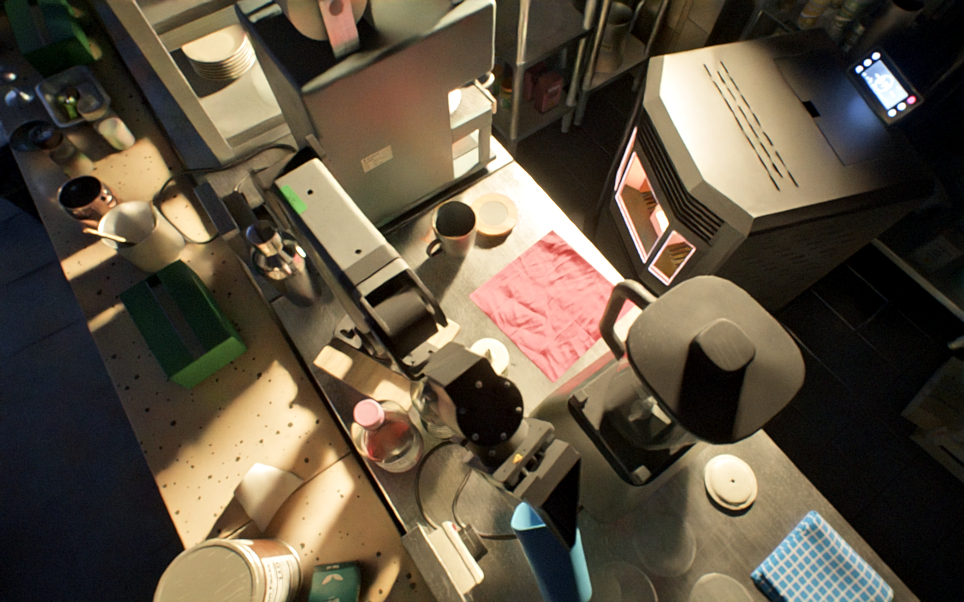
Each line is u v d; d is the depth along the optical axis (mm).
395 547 823
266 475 844
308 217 525
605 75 2147
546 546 515
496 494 839
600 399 709
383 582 802
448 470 853
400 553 819
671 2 2030
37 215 2012
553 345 945
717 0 1865
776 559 798
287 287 870
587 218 2078
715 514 831
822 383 1817
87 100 1054
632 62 2181
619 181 1672
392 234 1040
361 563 813
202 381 930
